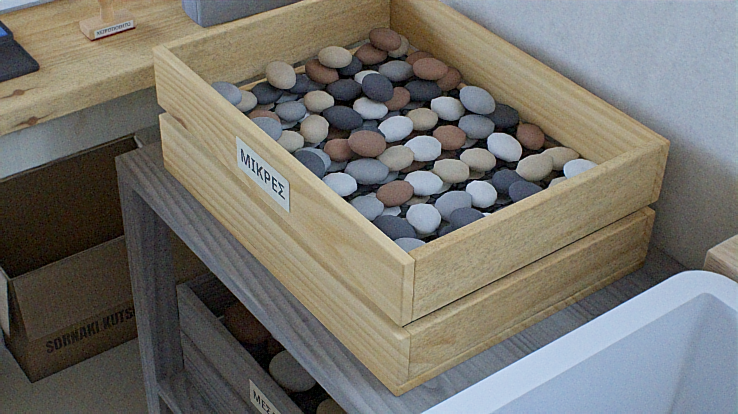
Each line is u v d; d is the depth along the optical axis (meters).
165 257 1.364
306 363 1.057
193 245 1.188
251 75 1.274
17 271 1.895
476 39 1.238
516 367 0.876
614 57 1.148
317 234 1.028
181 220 1.206
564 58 1.208
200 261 1.783
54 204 1.873
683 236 1.155
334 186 1.108
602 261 1.106
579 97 1.136
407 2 1.318
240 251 1.168
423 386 1.024
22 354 1.704
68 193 1.879
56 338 1.713
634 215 1.114
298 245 1.069
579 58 1.190
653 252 1.180
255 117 1.199
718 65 1.043
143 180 1.260
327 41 1.315
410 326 0.984
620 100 1.162
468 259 0.972
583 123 1.144
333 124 1.201
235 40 1.236
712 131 1.076
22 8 1.440
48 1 1.456
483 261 0.987
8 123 1.264
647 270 1.157
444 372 1.038
